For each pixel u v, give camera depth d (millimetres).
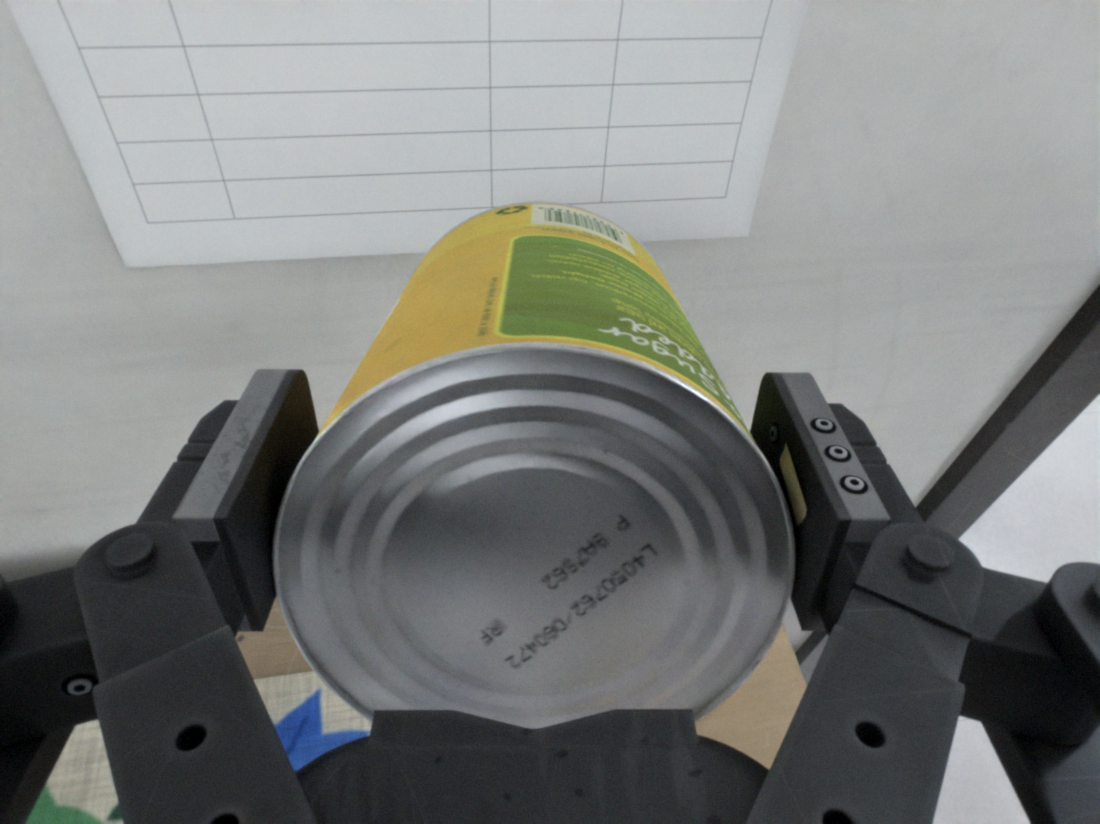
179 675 67
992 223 305
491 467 101
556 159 243
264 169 229
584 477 101
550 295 113
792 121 251
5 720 84
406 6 202
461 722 71
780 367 358
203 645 70
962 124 264
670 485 102
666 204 261
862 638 72
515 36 213
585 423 98
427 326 110
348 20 202
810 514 103
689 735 70
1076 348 366
